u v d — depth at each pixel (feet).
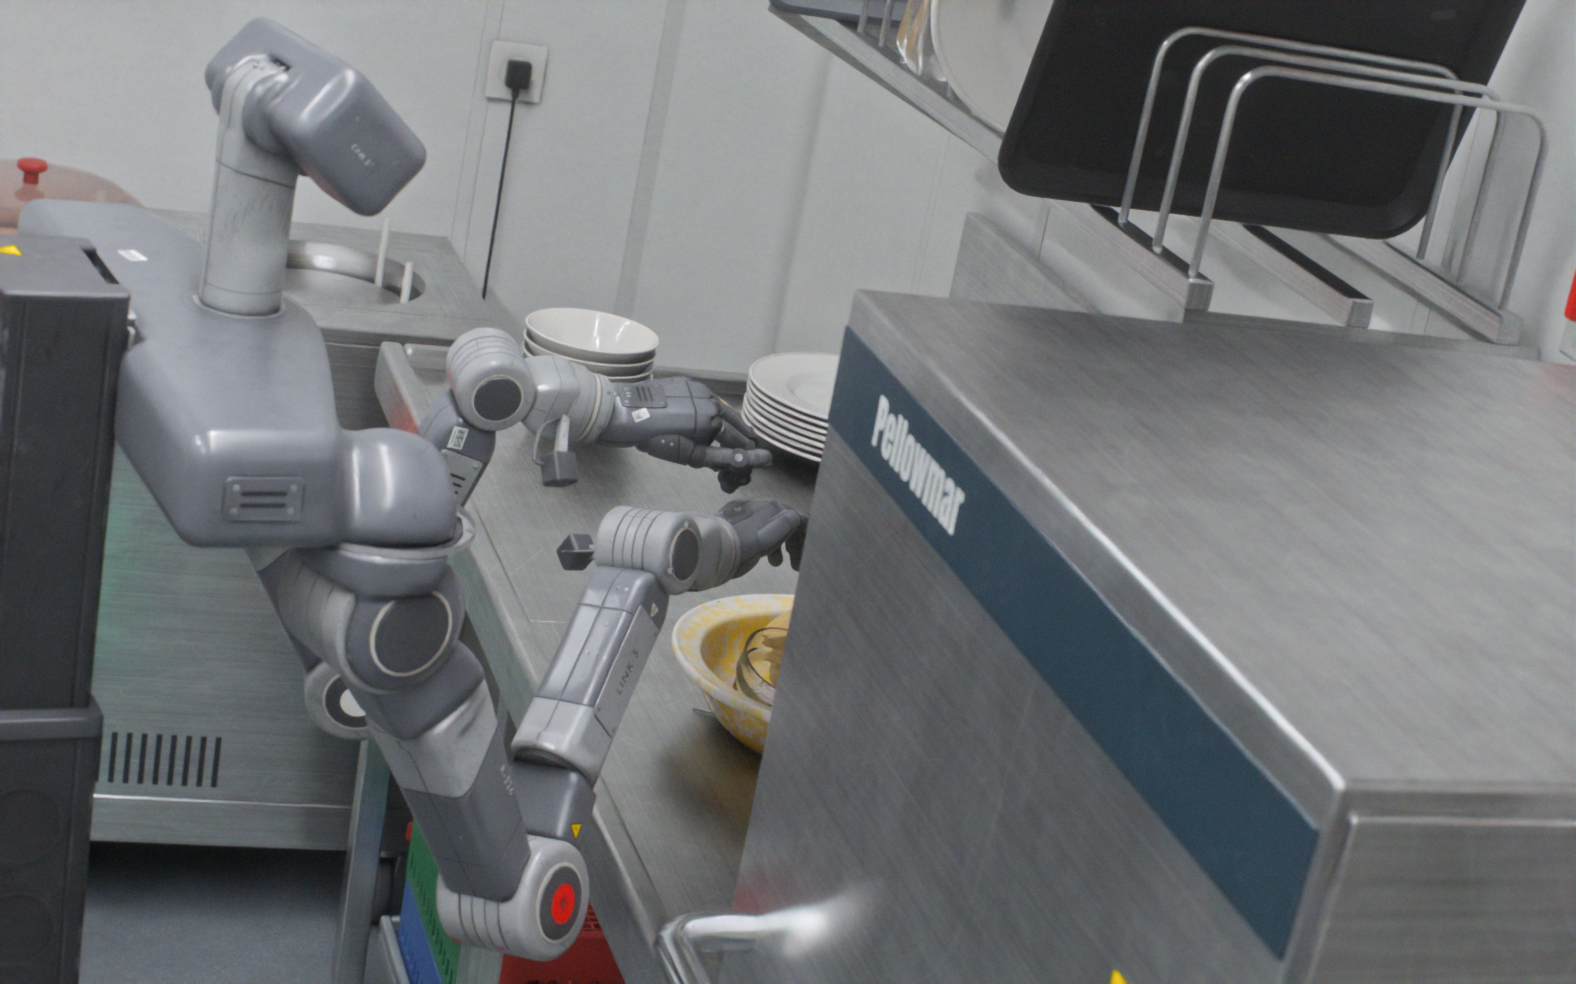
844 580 5.472
